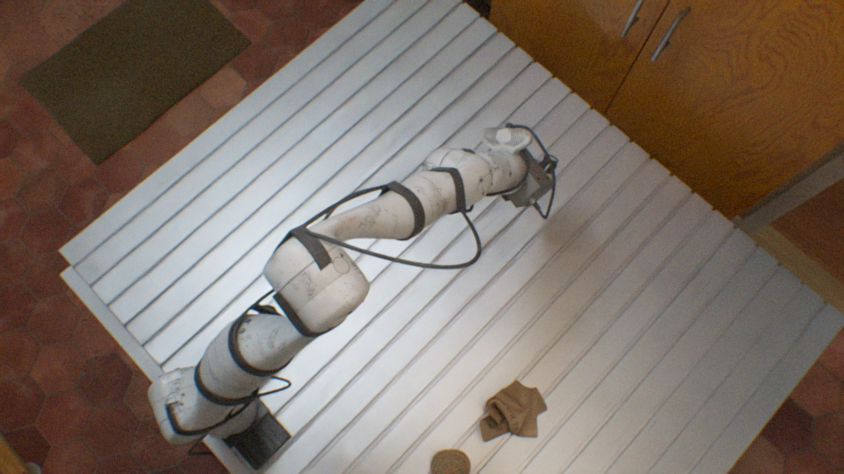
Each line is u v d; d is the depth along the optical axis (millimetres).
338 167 1485
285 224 1441
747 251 1434
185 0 2588
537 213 1456
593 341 1380
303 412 1317
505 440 1316
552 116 1531
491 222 1448
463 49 1585
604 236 1441
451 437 1305
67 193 2346
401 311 1383
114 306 1379
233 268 1420
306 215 1448
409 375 1342
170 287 1406
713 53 1281
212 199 1457
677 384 1354
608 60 1536
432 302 1402
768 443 2107
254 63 2521
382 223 812
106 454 2073
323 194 1464
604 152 1504
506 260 1421
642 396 1334
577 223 1449
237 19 2583
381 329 1371
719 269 1420
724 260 1427
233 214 1446
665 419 1321
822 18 1057
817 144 1250
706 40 1271
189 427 940
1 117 2437
